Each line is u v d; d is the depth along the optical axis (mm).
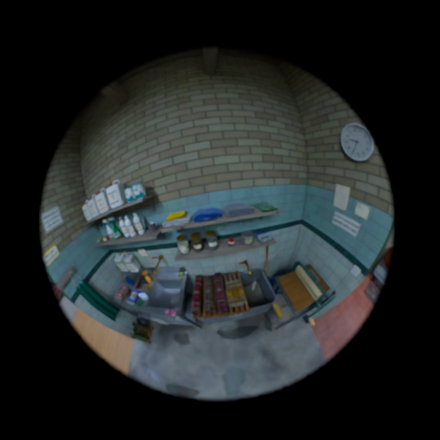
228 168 789
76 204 499
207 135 653
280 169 806
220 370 439
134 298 817
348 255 411
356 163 221
